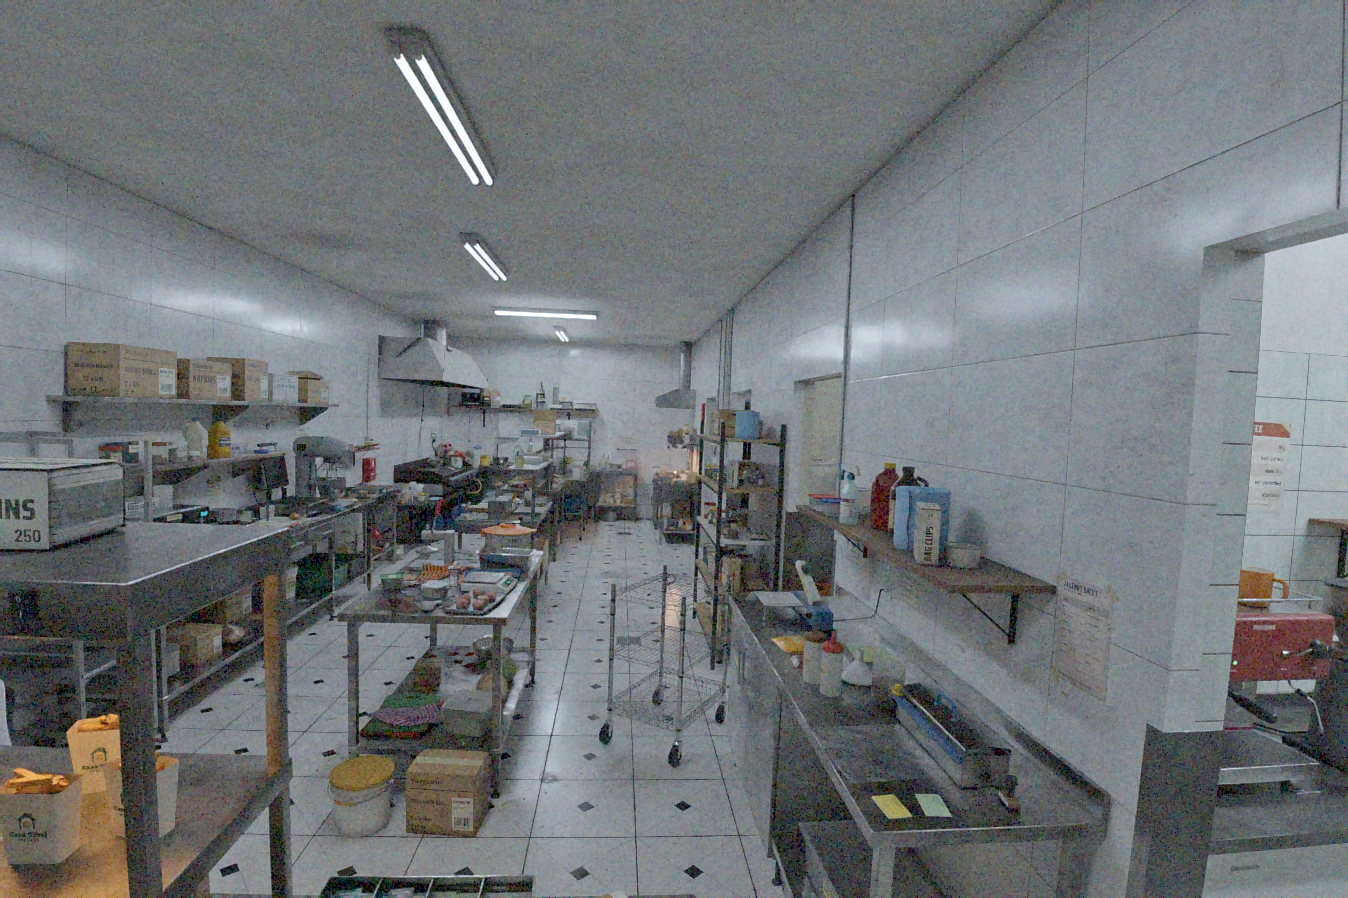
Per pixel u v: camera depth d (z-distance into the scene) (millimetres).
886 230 2948
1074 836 1474
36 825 783
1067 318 1708
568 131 2748
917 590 2525
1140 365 1453
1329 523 1992
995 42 1952
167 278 4040
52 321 3185
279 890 1076
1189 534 1322
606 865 2576
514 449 10975
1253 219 1177
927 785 1629
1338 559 2078
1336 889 1483
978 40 1948
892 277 2868
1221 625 1341
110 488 946
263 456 4666
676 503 10041
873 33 1947
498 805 2946
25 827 780
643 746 3548
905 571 2638
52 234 3153
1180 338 1343
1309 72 1066
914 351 2629
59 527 838
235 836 924
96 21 1952
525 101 2485
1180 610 1331
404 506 7718
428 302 7443
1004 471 1978
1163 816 1355
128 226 3677
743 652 2850
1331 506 2066
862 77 2208
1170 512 1356
